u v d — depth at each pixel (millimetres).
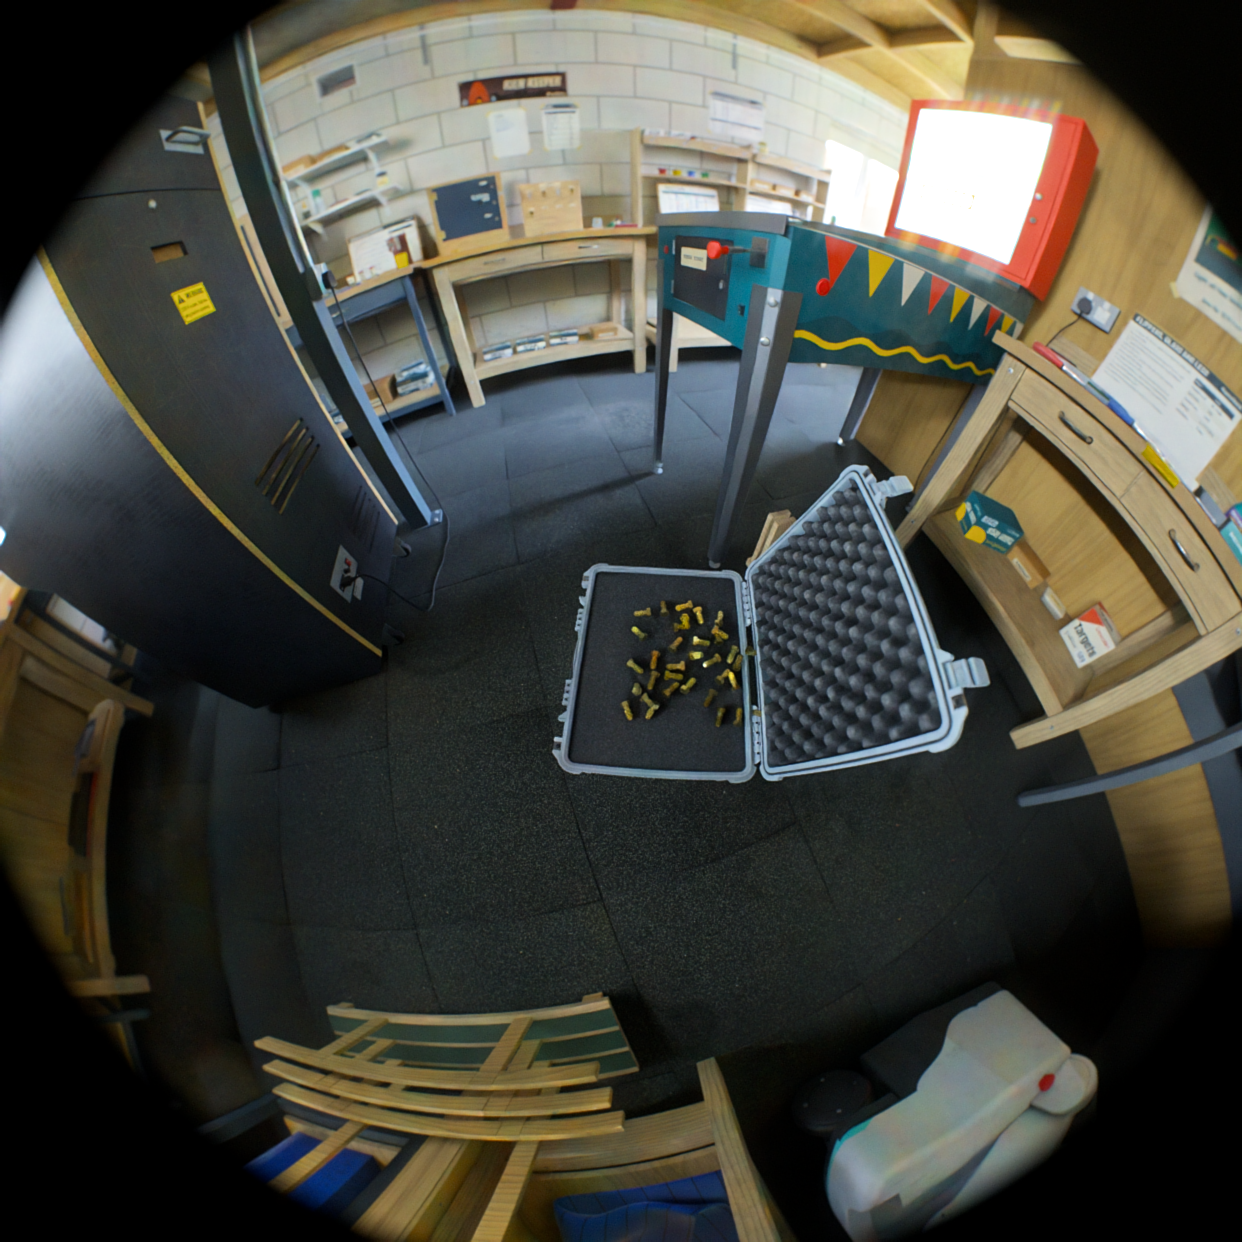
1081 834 473
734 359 2168
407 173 825
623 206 1390
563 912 589
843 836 657
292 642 630
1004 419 790
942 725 317
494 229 1181
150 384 158
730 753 655
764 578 793
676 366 2046
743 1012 437
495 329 1850
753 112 874
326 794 684
